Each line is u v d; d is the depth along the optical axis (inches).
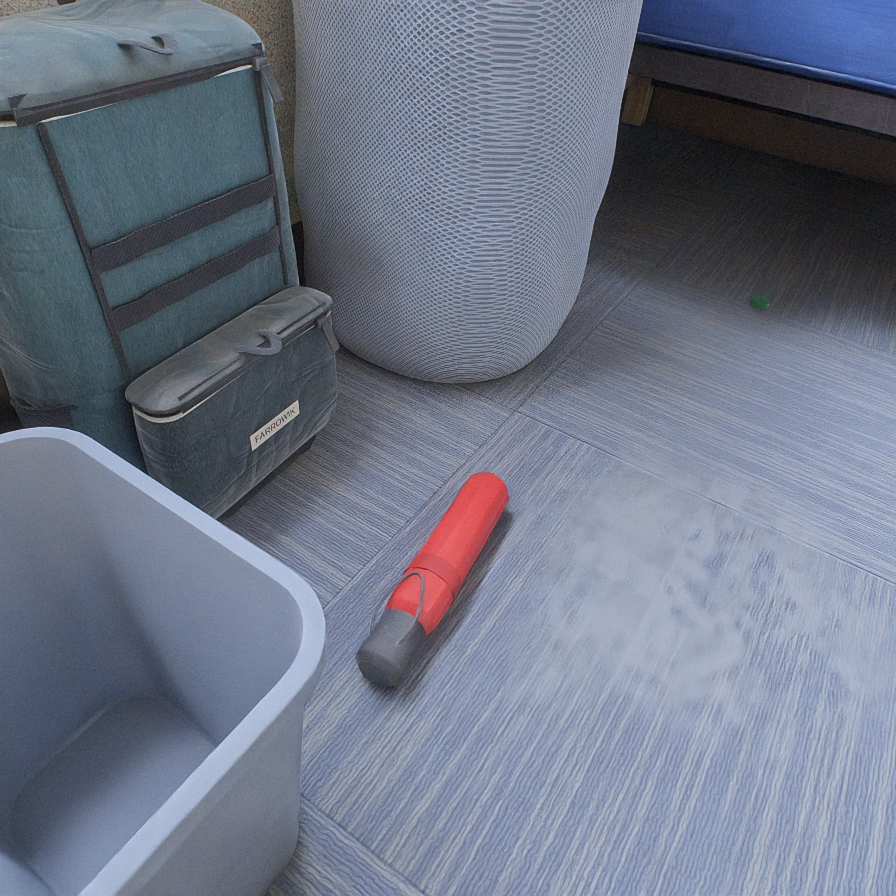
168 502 13.60
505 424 32.22
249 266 24.45
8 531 15.49
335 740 20.33
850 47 29.46
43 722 18.51
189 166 20.65
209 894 13.01
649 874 18.17
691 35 32.69
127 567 16.60
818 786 20.28
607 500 28.84
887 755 21.16
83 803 18.31
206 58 19.78
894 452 32.81
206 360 22.27
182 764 19.31
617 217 52.23
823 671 23.31
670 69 34.33
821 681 23.01
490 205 26.69
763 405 34.94
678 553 26.89
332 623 23.38
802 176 63.34
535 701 21.76
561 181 27.30
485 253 27.86
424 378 33.64
